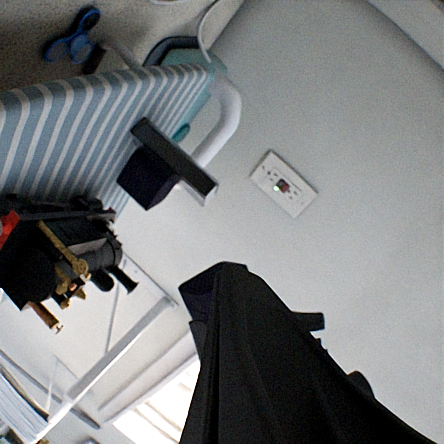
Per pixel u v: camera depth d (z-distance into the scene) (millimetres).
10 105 219
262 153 747
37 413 854
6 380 857
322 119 677
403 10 356
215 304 102
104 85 299
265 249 817
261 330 95
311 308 820
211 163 799
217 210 831
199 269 904
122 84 318
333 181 708
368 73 611
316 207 740
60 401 1385
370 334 782
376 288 743
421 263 684
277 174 743
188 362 990
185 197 852
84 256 347
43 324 1278
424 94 579
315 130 689
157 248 933
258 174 760
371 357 799
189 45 610
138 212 919
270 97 701
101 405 1326
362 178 683
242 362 79
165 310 996
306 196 736
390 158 648
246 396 71
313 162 712
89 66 431
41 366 1416
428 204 643
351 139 667
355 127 656
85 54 403
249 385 73
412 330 736
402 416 816
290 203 753
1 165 250
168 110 445
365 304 764
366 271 740
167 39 540
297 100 683
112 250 412
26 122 241
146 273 977
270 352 91
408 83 585
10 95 224
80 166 365
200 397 86
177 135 637
